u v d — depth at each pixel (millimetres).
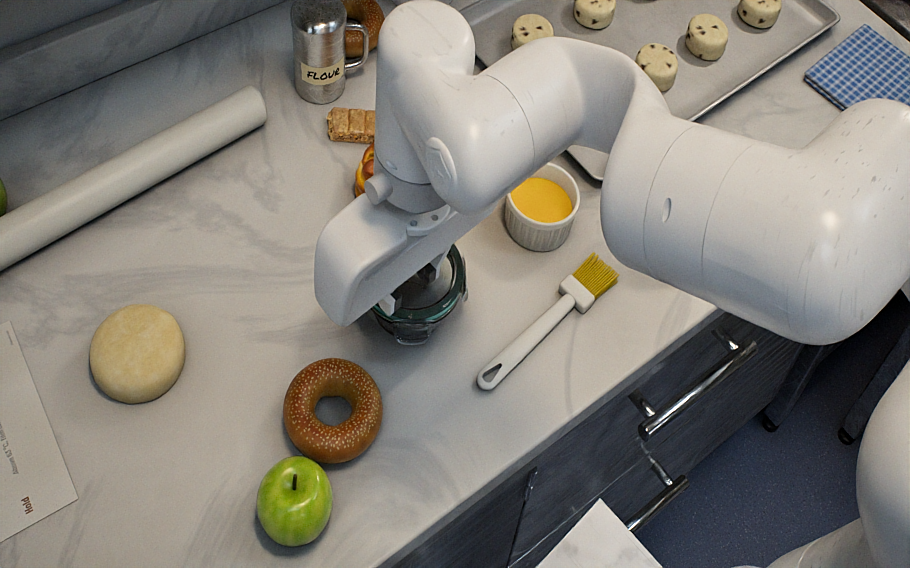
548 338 1069
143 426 959
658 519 1974
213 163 1160
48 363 987
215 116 1142
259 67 1260
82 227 1087
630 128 567
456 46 685
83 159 1142
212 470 941
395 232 782
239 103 1158
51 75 1168
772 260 486
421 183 750
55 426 949
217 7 1268
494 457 980
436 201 769
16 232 1023
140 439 951
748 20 1407
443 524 956
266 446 961
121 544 891
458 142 641
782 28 1417
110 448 942
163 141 1110
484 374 1028
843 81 1349
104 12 1182
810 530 1996
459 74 681
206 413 974
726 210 506
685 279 541
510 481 1031
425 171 741
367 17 1286
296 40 1177
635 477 1499
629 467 1436
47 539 886
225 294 1057
